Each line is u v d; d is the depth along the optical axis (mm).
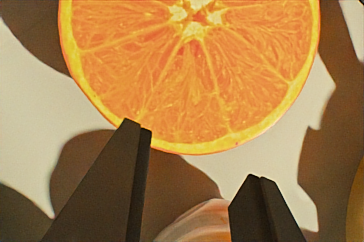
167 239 162
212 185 193
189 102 154
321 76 193
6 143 179
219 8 151
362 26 192
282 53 156
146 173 71
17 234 185
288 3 155
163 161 189
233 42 153
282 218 76
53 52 177
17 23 173
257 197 79
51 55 177
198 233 153
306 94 193
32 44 175
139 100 152
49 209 185
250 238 73
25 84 177
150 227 192
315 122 195
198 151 156
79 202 58
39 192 184
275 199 80
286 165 196
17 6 173
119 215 59
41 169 182
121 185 64
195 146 155
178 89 153
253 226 74
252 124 157
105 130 184
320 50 191
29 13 174
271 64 156
